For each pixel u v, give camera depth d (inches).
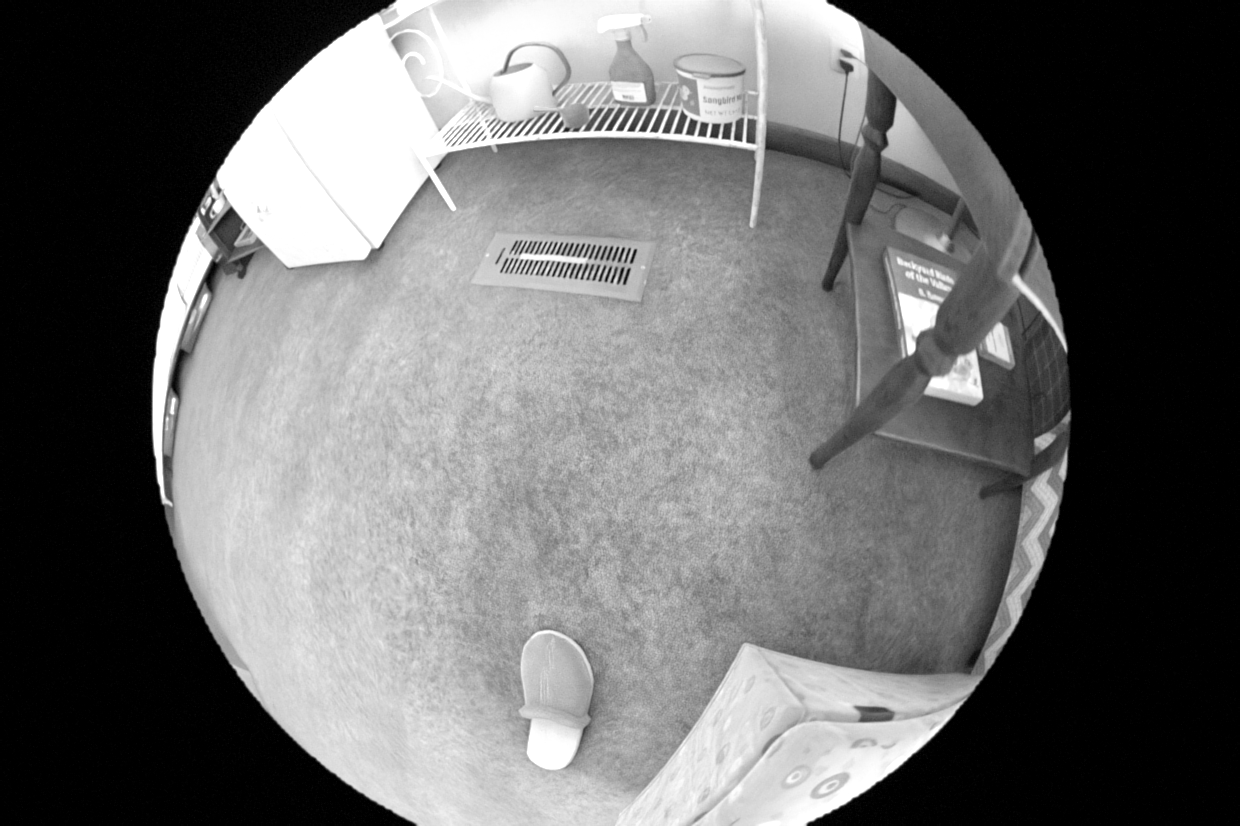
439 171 37.85
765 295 25.53
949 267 16.45
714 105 20.20
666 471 22.80
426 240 33.30
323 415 28.71
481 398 26.32
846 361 23.06
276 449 28.85
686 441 23.18
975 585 15.65
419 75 27.66
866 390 15.30
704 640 19.19
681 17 19.07
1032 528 10.24
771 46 19.31
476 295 29.50
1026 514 11.74
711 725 12.71
